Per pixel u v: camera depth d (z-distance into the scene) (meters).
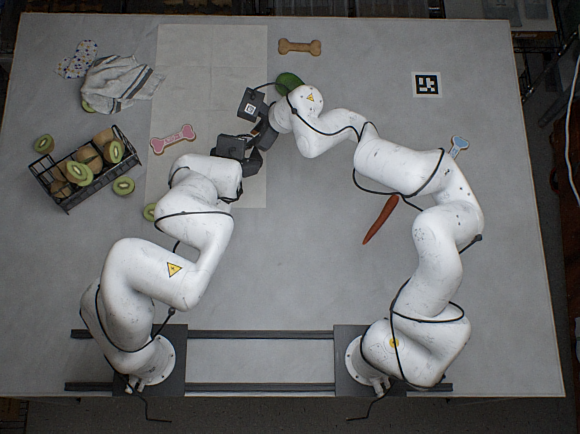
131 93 1.783
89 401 2.355
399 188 1.154
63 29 1.872
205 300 1.603
